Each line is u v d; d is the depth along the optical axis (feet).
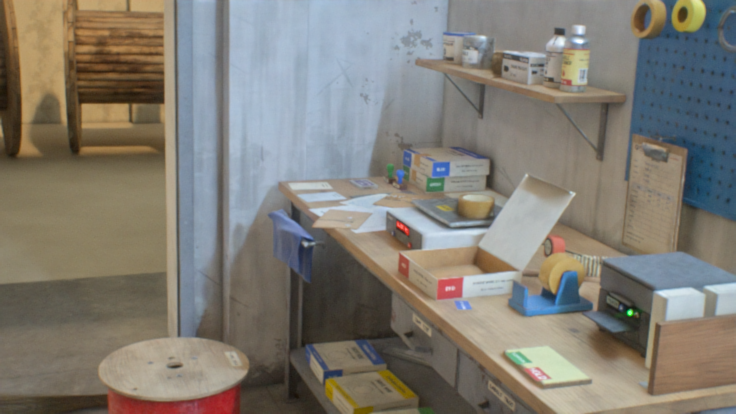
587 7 9.712
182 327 12.229
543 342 7.023
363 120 12.714
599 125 9.597
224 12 11.614
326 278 13.080
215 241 12.400
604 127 9.518
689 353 6.210
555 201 8.191
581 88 9.154
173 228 12.365
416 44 12.718
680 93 8.340
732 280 6.863
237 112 11.690
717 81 7.899
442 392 11.180
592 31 9.651
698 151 8.160
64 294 15.796
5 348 13.569
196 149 12.025
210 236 12.360
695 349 6.219
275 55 11.685
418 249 8.836
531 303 7.619
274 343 12.607
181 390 10.040
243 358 10.904
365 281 13.299
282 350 12.672
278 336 12.602
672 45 8.407
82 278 16.604
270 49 11.645
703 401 6.242
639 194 8.673
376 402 10.416
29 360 13.203
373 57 12.551
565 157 10.238
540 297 7.766
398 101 12.824
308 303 13.075
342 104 12.557
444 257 8.632
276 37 11.636
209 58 11.807
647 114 8.784
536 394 6.158
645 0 8.428
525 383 6.315
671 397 6.191
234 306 12.285
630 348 6.974
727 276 6.888
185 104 11.561
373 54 12.541
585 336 7.170
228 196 11.931
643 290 6.756
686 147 8.302
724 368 6.348
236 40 11.475
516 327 7.296
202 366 10.648
